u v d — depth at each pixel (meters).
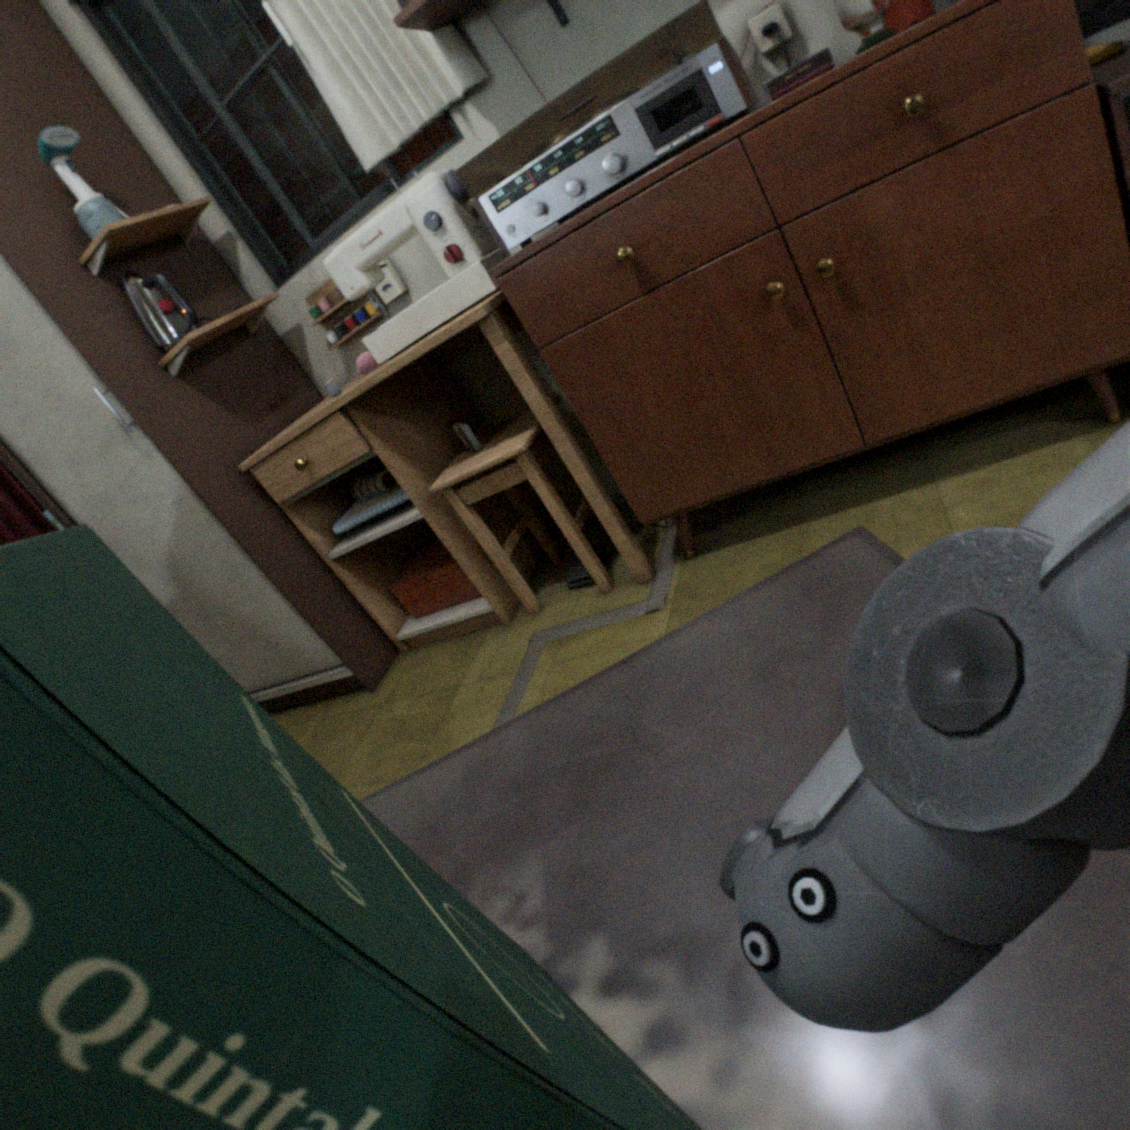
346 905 0.070
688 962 0.205
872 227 1.024
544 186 1.166
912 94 0.891
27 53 1.462
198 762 0.067
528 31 1.344
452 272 1.409
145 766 0.050
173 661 0.107
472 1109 0.066
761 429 1.301
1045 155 0.883
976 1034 0.146
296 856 0.070
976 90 0.862
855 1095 0.150
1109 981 0.138
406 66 1.387
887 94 0.901
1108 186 0.879
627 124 1.066
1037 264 0.978
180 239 1.770
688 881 0.230
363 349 1.967
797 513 1.501
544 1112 0.072
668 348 1.253
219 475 1.707
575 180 1.132
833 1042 0.163
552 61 1.371
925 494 1.295
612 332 1.264
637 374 1.303
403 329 1.503
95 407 1.608
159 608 0.151
